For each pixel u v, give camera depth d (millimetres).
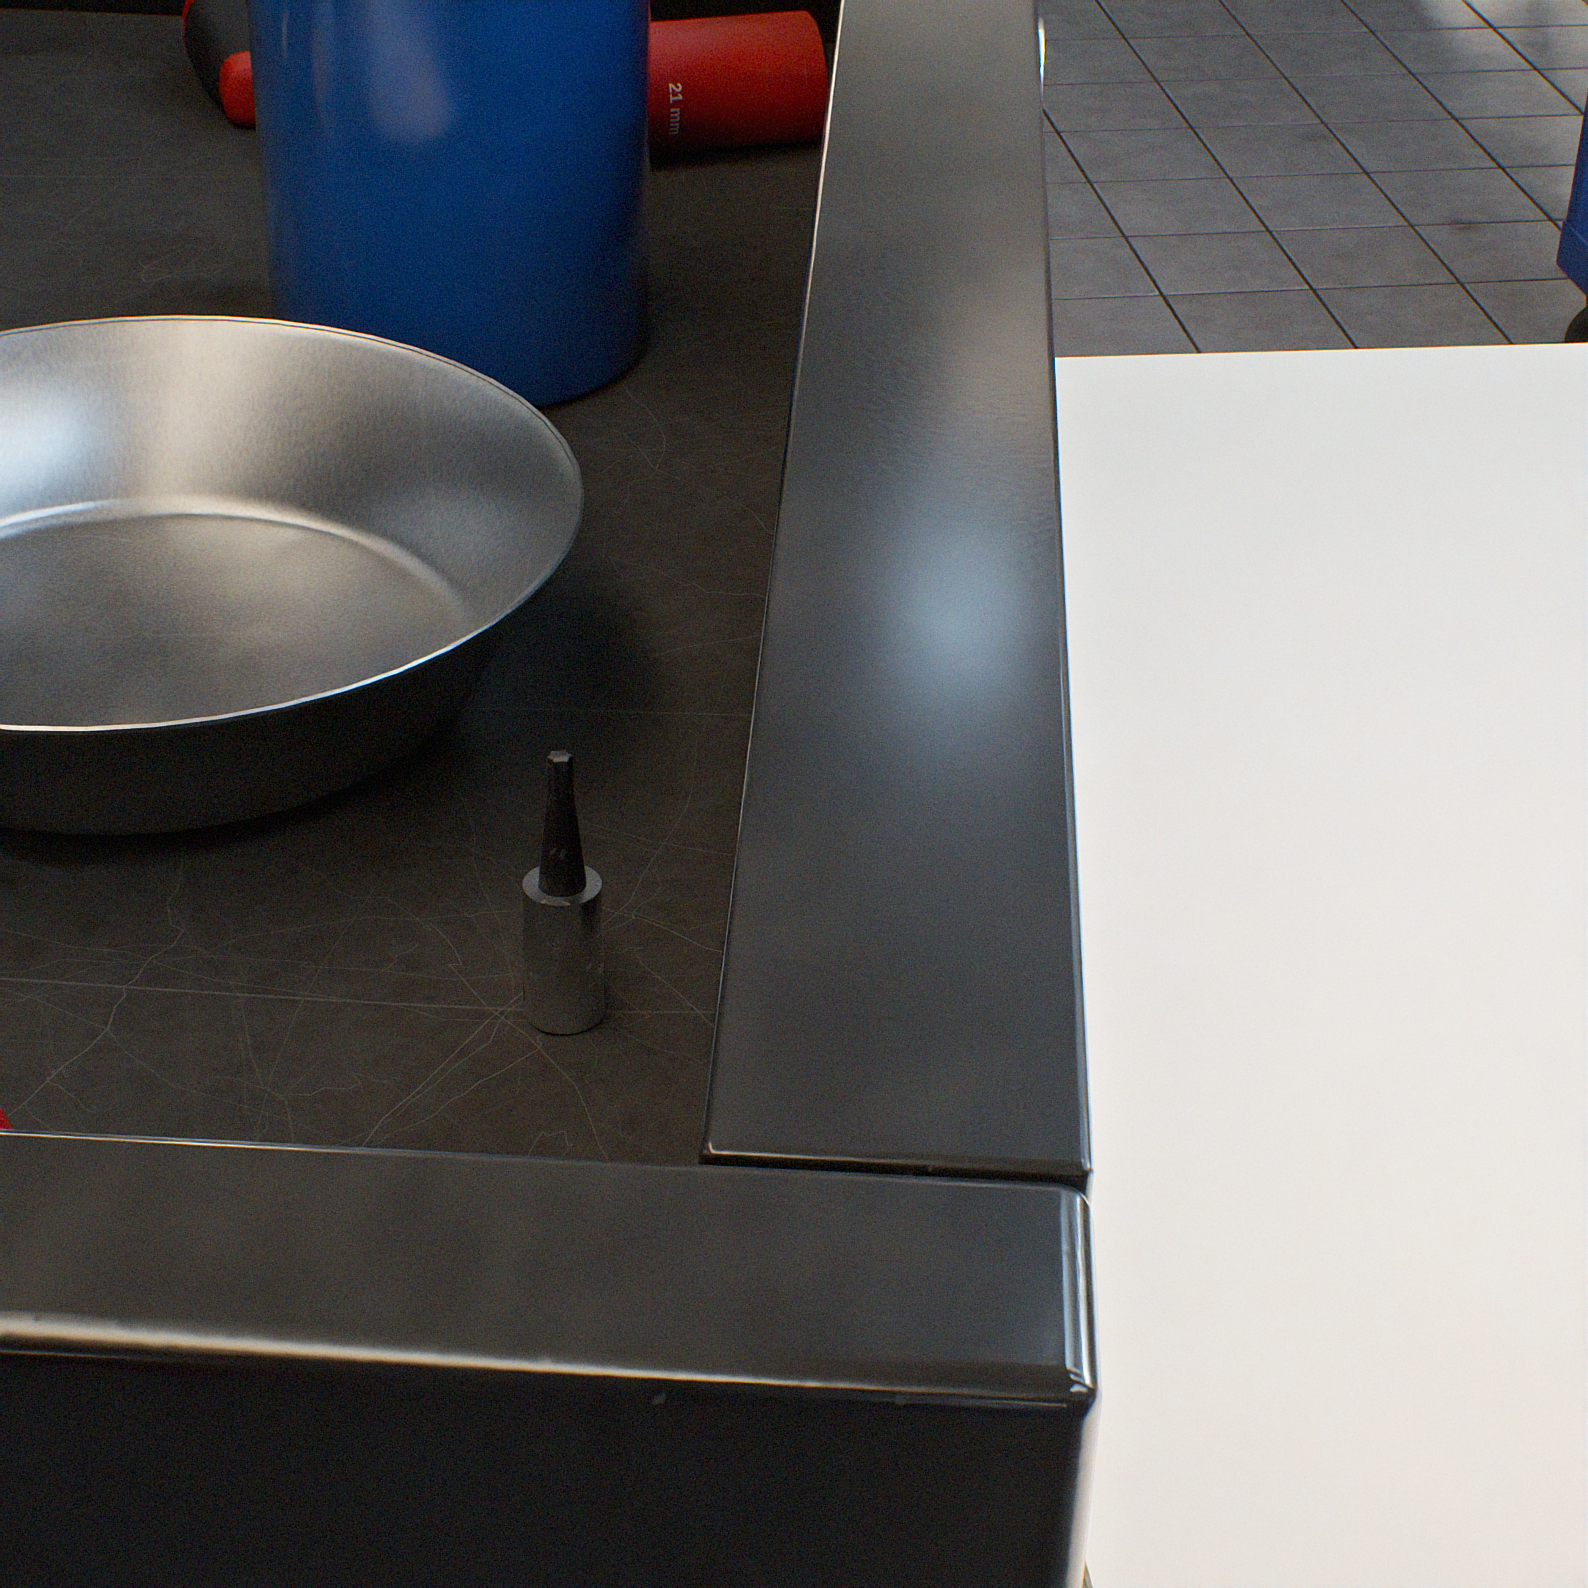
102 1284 235
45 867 497
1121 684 1582
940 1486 233
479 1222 242
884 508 347
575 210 624
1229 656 1609
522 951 481
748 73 753
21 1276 235
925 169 435
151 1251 238
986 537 341
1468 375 1913
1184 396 1876
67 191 740
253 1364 230
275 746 475
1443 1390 1149
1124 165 4336
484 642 495
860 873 285
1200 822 1473
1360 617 1648
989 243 412
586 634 566
